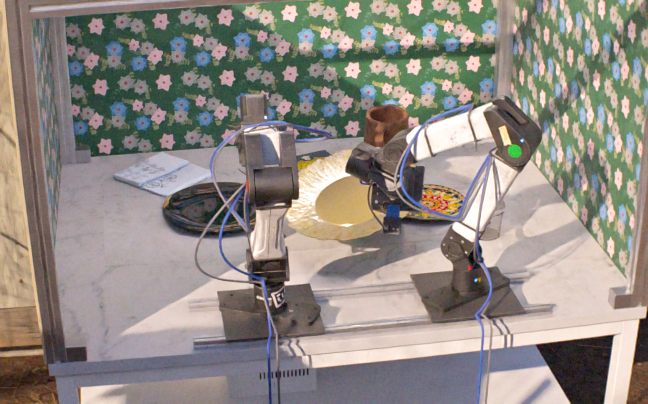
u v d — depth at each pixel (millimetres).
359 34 3158
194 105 3163
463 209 2328
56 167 2927
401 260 2634
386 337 2349
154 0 1989
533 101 3078
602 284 2524
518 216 2831
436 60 3227
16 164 3206
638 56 2383
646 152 2303
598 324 2442
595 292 2493
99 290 2512
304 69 3174
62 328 2218
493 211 2329
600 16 2567
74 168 3104
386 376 3048
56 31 2978
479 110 2263
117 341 2326
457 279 2412
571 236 2733
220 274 2578
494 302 2409
